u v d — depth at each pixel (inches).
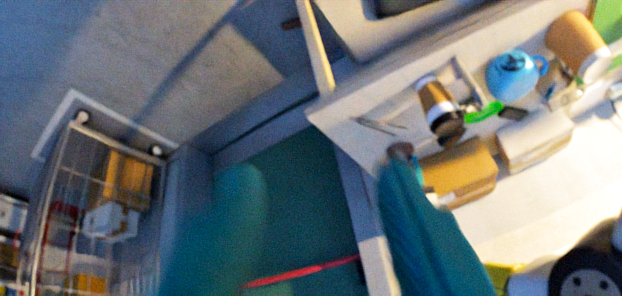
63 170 63.33
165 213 68.74
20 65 41.82
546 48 19.07
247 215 3.65
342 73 55.18
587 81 16.29
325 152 60.26
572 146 29.70
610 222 8.06
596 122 28.63
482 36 17.52
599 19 15.78
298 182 60.87
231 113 68.74
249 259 3.59
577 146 29.31
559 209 28.28
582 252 7.32
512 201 31.86
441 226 2.88
